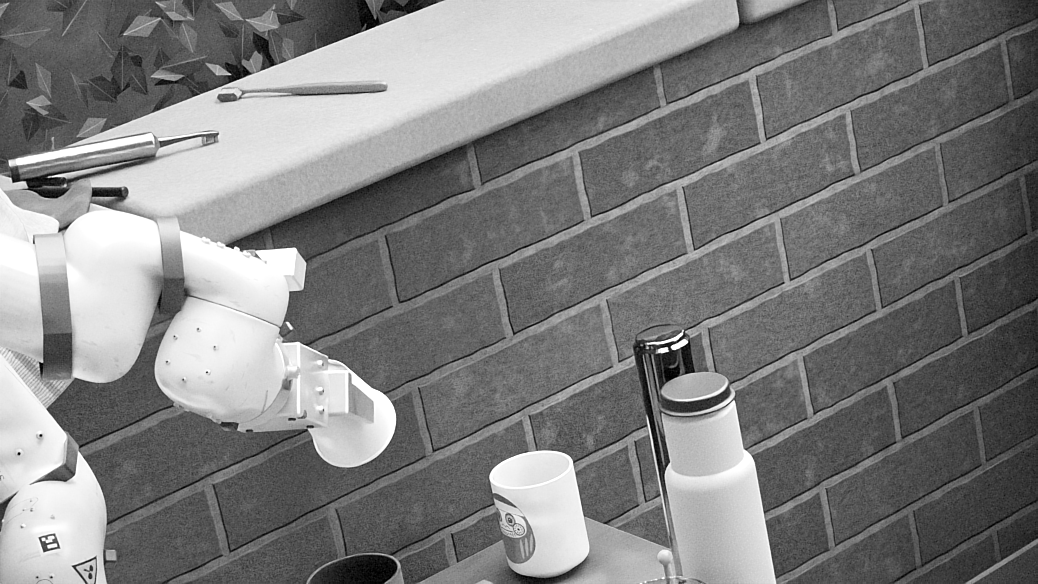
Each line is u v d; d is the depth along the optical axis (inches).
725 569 94.38
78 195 98.26
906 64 117.78
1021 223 123.45
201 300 85.98
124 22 112.72
